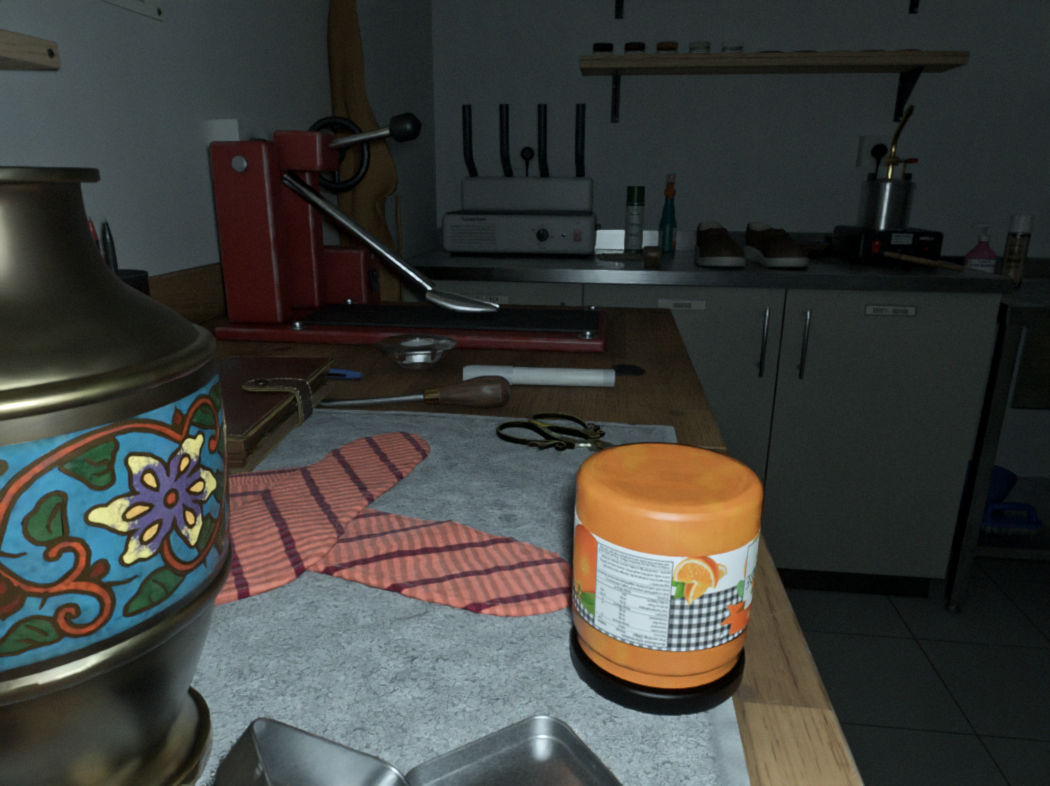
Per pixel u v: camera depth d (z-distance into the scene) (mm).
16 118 675
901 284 1649
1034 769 1381
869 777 1364
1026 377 1677
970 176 2059
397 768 227
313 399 584
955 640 1775
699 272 1701
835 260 1959
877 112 2043
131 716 190
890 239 1854
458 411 595
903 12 1964
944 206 2090
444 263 1834
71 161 747
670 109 2113
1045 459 2261
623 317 1009
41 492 152
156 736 208
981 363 1704
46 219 168
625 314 1032
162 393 172
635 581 235
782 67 1930
